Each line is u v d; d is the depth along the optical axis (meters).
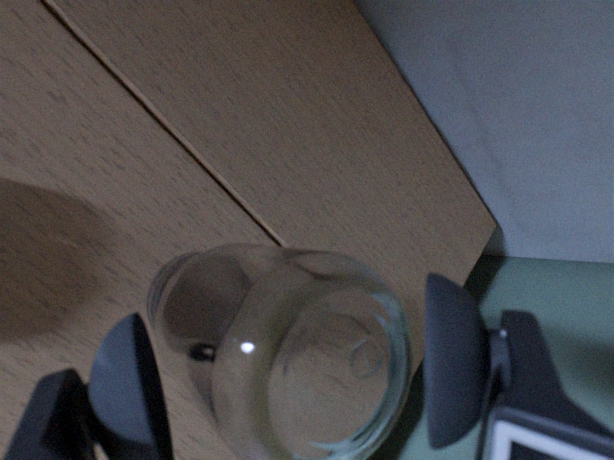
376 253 0.266
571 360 0.274
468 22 0.235
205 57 0.205
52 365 0.169
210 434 0.206
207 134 0.205
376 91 0.266
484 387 0.084
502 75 0.247
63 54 0.171
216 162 0.208
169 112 0.195
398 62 0.284
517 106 0.256
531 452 0.062
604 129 0.233
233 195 0.215
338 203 0.249
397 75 0.277
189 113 0.200
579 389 0.258
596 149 0.245
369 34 0.263
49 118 0.169
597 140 0.241
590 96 0.225
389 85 0.273
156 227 0.192
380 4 0.257
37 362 0.166
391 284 0.273
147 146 0.190
